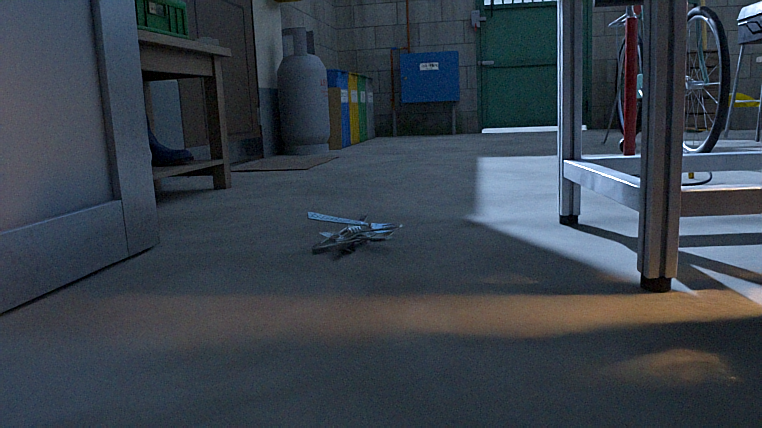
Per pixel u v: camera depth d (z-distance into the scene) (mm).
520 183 1804
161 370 578
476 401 491
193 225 1358
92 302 807
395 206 1490
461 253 988
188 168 1739
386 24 4990
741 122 4034
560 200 1171
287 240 1152
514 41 4846
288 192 1846
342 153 3403
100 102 986
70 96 910
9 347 649
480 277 846
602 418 452
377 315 710
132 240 1050
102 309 775
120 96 1017
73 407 506
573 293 754
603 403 475
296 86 3329
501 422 456
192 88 2502
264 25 3361
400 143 4092
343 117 3858
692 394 479
